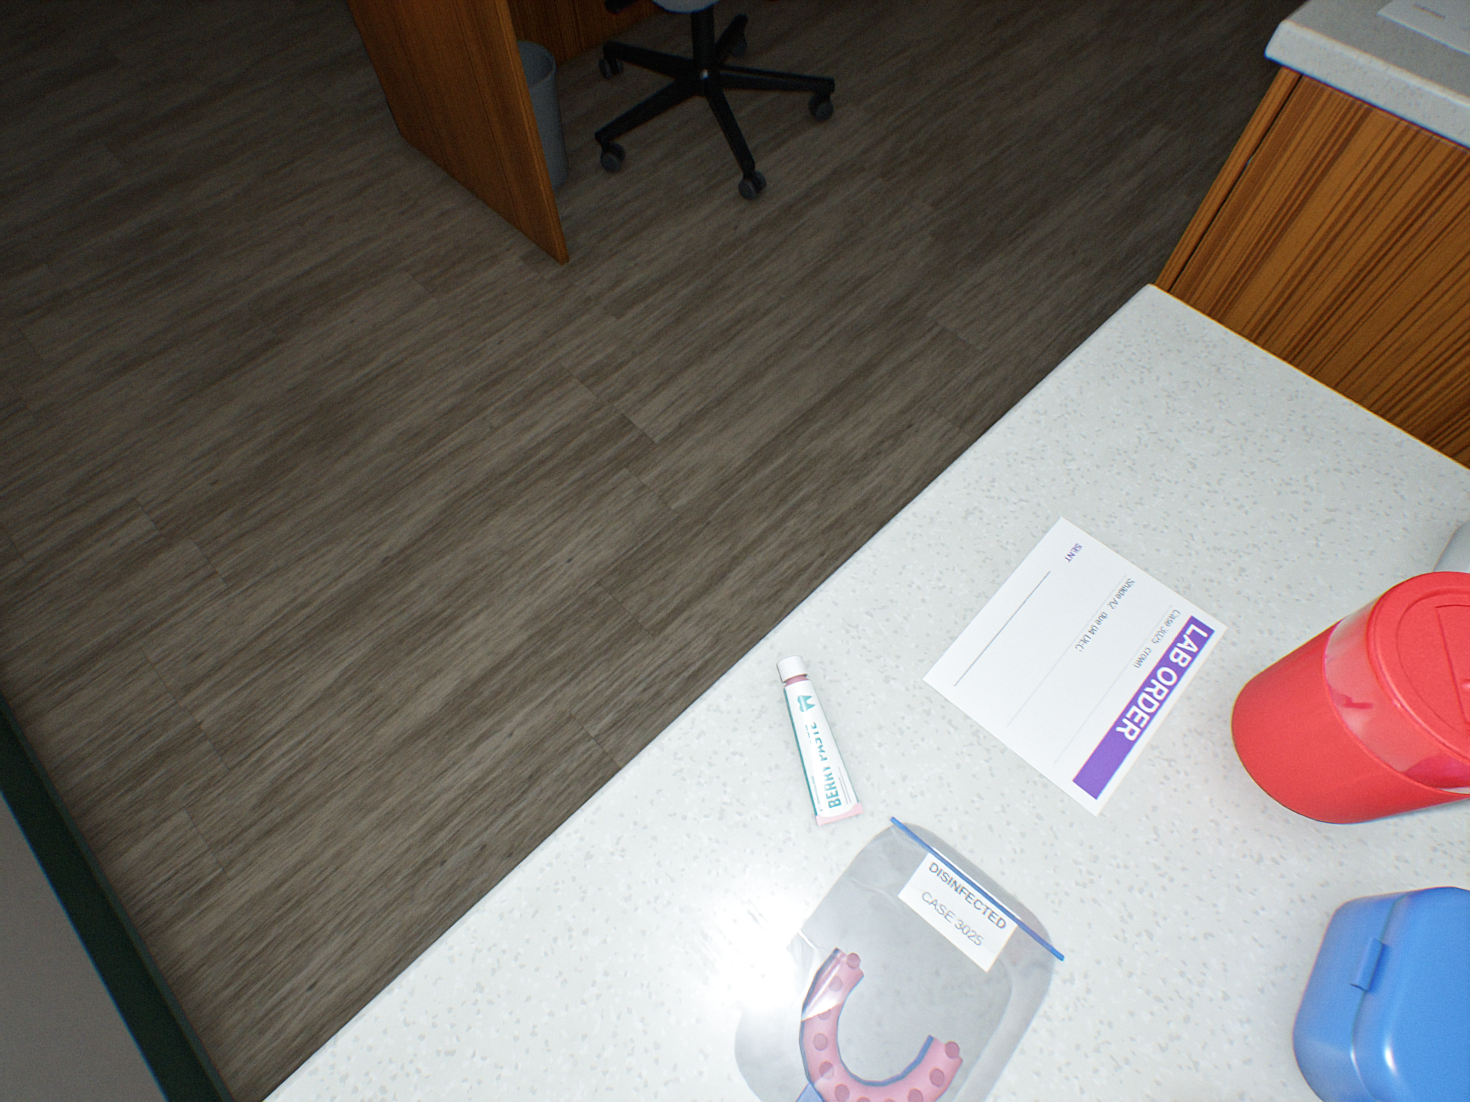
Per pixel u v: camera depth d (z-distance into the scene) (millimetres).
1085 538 481
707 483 1539
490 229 1874
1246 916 385
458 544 1482
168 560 1473
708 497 1524
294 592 1440
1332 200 734
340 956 1165
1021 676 441
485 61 1475
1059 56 2163
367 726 1324
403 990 375
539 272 1807
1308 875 393
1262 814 407
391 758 1299
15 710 1343
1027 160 1966
